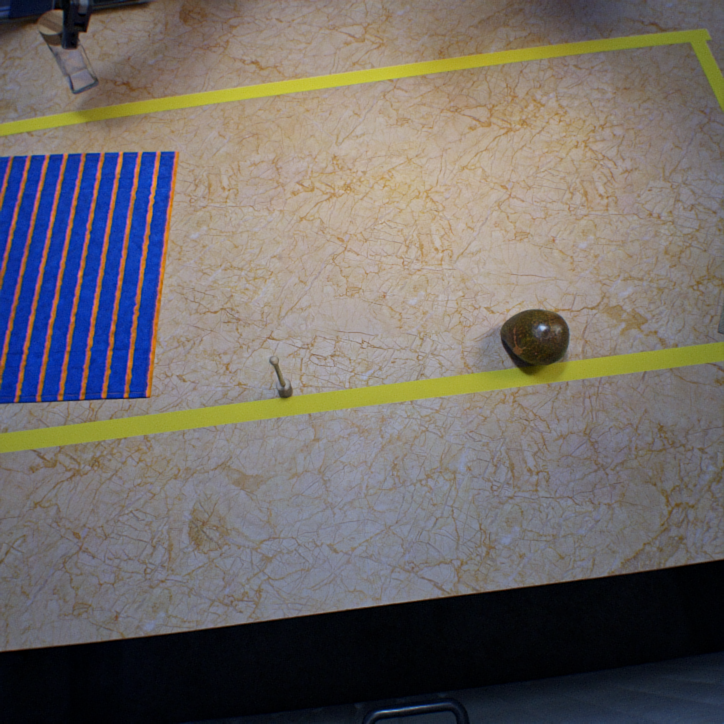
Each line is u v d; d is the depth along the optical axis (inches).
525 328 33.10
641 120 41.42
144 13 46.67
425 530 32.22
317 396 35.09
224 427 34.61
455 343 36.01
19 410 35.38
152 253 38.72
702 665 50.84
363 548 32.00
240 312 37.21
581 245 38.09
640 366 35.11
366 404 34.81
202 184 40.69
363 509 32.71
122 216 39.79
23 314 37.45
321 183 40.43
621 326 36.05
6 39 46.32
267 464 33.76
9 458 34.37
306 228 39.22
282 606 31.13
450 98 42.61
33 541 32.68
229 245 38.94
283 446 34.10
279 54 44.61
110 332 36.82
